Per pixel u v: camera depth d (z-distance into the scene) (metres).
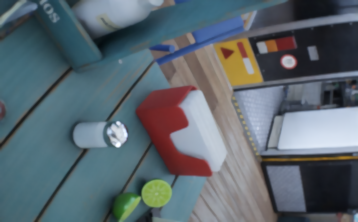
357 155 2.412
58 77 0.380
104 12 0.344
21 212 0.313
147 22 0.389
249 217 2.717
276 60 2.176
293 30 1.942
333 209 2.865
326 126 2.864
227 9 0.292
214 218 2.156
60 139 0.376
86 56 0.368
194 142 0.494
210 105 2.215
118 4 0.328
